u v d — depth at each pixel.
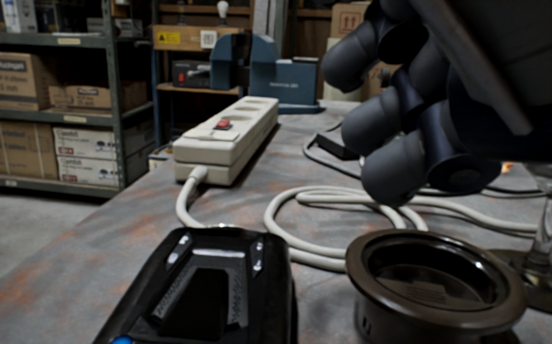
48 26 2.184
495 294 0.167
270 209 0.302
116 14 1.886
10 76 2.081
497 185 0.397
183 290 0.166
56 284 0.213
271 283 0.175
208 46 2.037
